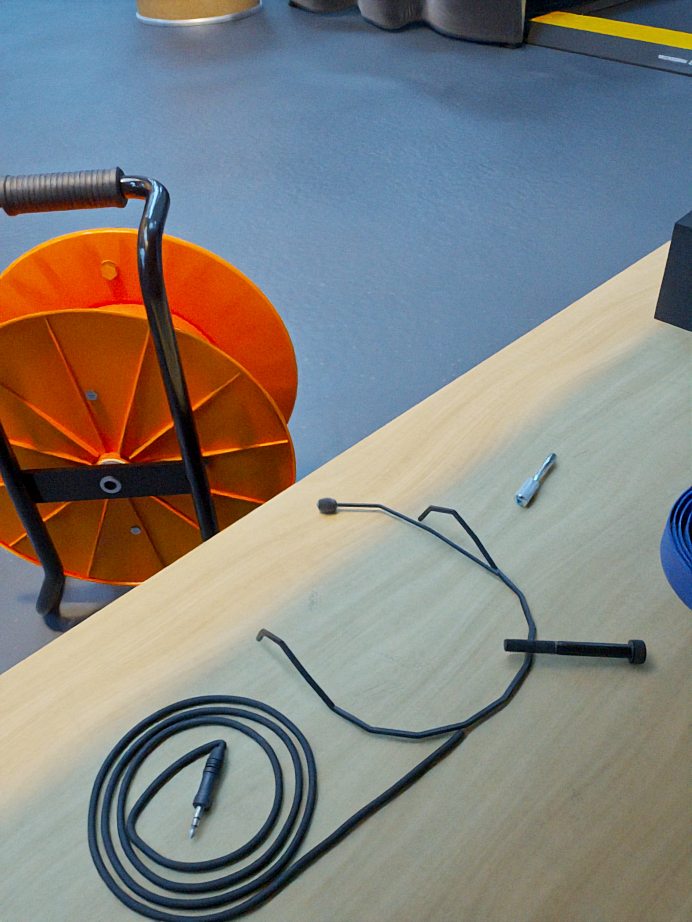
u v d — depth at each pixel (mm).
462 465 566
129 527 682
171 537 692
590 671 434
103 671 449
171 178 1524
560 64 1983
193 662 451
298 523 530
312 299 1149
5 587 763
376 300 1138
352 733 413
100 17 2654
